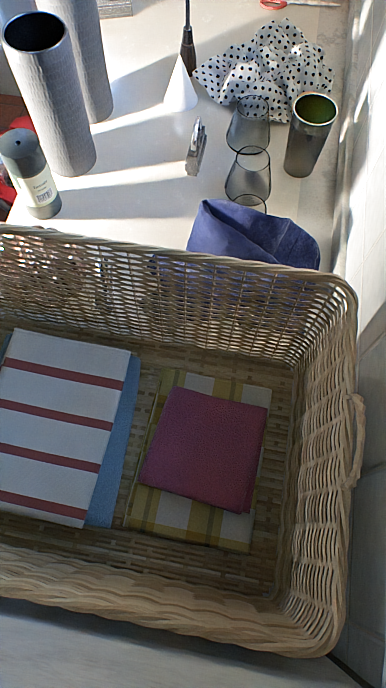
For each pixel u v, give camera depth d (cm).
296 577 52.6
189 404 68.0
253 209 74.8
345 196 80.2
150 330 72.7
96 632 40.6
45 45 74.4
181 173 89.6
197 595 54.2
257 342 69.8
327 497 47.7
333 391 52.1
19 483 61.1
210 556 63.4
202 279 57.6
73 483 60.9
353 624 47.0
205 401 68.3
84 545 63.9
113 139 93.0
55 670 28.8
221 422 67.3
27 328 76.5
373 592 43.5
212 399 68.5
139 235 84.0
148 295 63.1
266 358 75.1
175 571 62.6
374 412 51.2
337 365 52.0
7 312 76.4
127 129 94.1
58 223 85.1
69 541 64.0
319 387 57.4
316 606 44.6
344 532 42.0
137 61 101.8
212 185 88.5
